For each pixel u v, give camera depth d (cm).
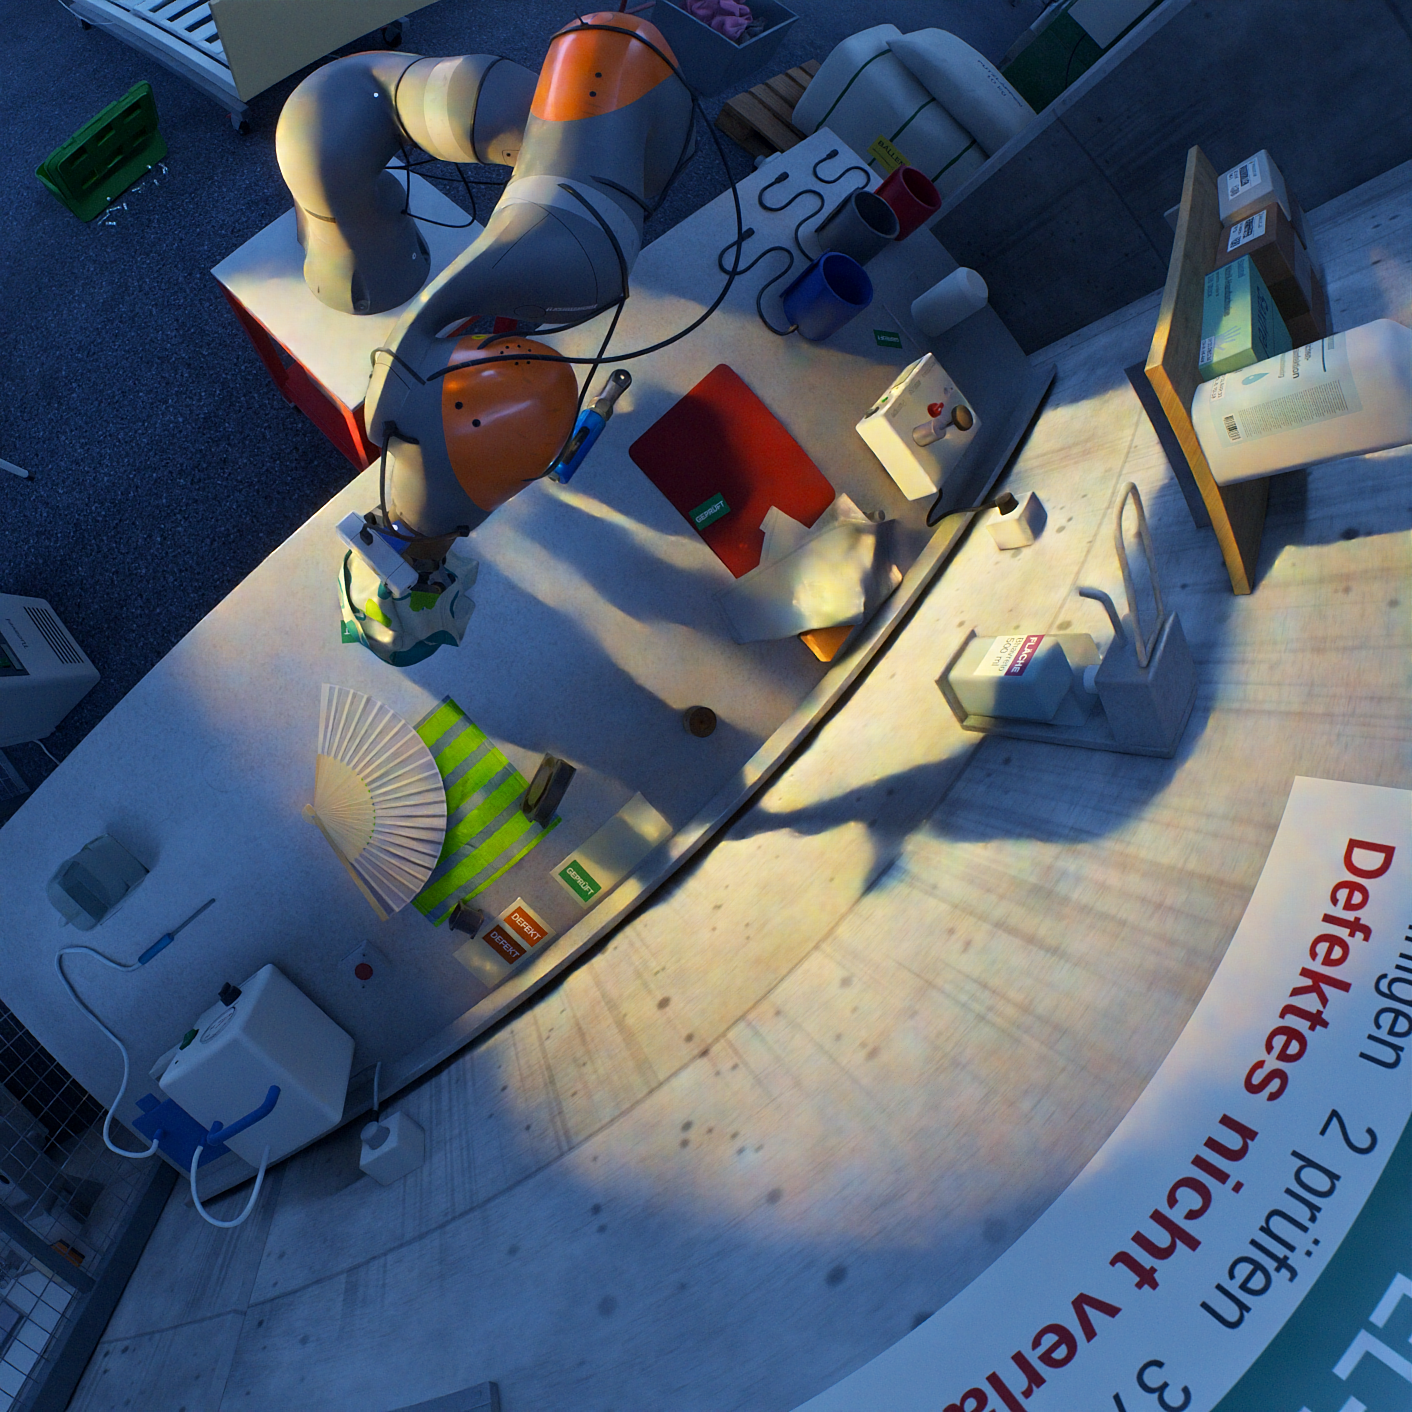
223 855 87.8
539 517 89.3
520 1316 33.6
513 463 44.1
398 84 56.0
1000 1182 18.1
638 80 38.5
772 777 84.7
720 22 154.1
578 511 89.4
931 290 83.5
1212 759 23.2
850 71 126.2
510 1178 52.3
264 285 104.1
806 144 92.0
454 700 88.5
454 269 44.1
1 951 87.1
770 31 152.4
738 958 59.5
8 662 129.7
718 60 163.8
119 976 87.1
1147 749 30.0
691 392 89.6
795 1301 21.3
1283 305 18.7
